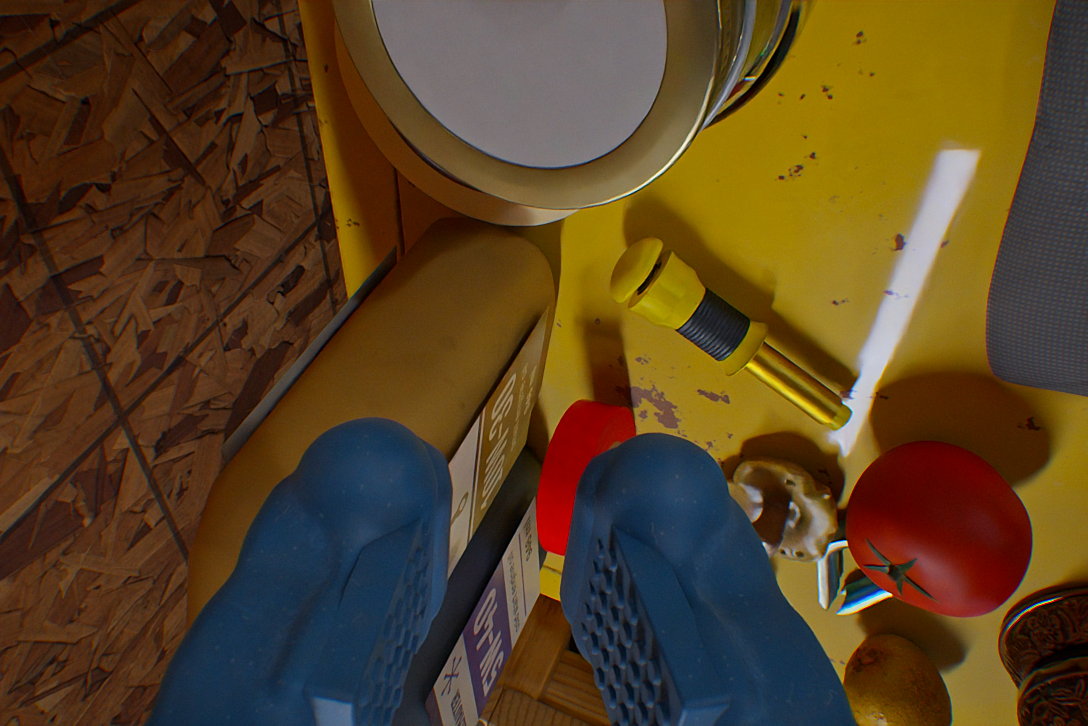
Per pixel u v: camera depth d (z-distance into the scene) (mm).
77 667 546
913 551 308
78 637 537
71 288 447
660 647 100
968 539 300
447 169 177
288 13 538
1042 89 239
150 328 511
